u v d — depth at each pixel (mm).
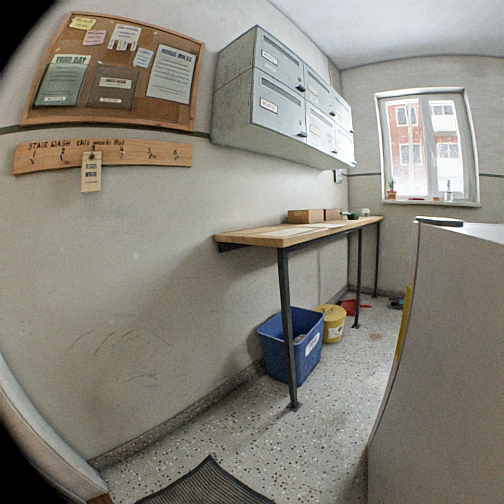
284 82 655
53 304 267
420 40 987
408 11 697
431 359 248
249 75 532
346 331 1397
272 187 1039
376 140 1688
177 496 246
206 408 702
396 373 419
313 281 1488
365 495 317
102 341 392
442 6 526
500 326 118
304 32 1097
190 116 584
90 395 305
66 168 282
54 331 256
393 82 1441
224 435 582
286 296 652
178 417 573
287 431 633
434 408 196
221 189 777
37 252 230
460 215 1411
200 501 258
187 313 677
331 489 361
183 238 656
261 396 832
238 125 593
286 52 636
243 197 882
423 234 325
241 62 541
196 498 265
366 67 1527
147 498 182
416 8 641
